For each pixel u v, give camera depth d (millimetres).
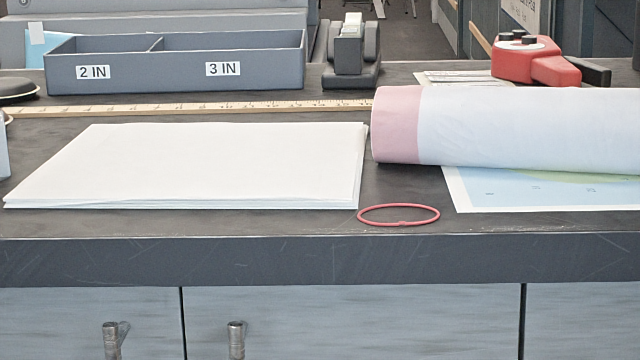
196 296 738
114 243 693
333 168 812
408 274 692
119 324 741
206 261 694
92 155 869
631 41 3232
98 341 753
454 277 691
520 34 1220
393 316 737
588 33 2806
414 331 741
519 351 765
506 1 4141
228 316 742
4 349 758
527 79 1141
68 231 707
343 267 692
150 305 742
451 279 692
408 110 810
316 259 691
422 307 734
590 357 742
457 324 738
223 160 842
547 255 684
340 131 923
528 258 685
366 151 890
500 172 816
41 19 1675
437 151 810
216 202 744
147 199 750
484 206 735
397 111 812
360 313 738
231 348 702
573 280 689
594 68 1088
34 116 1055
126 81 1151
